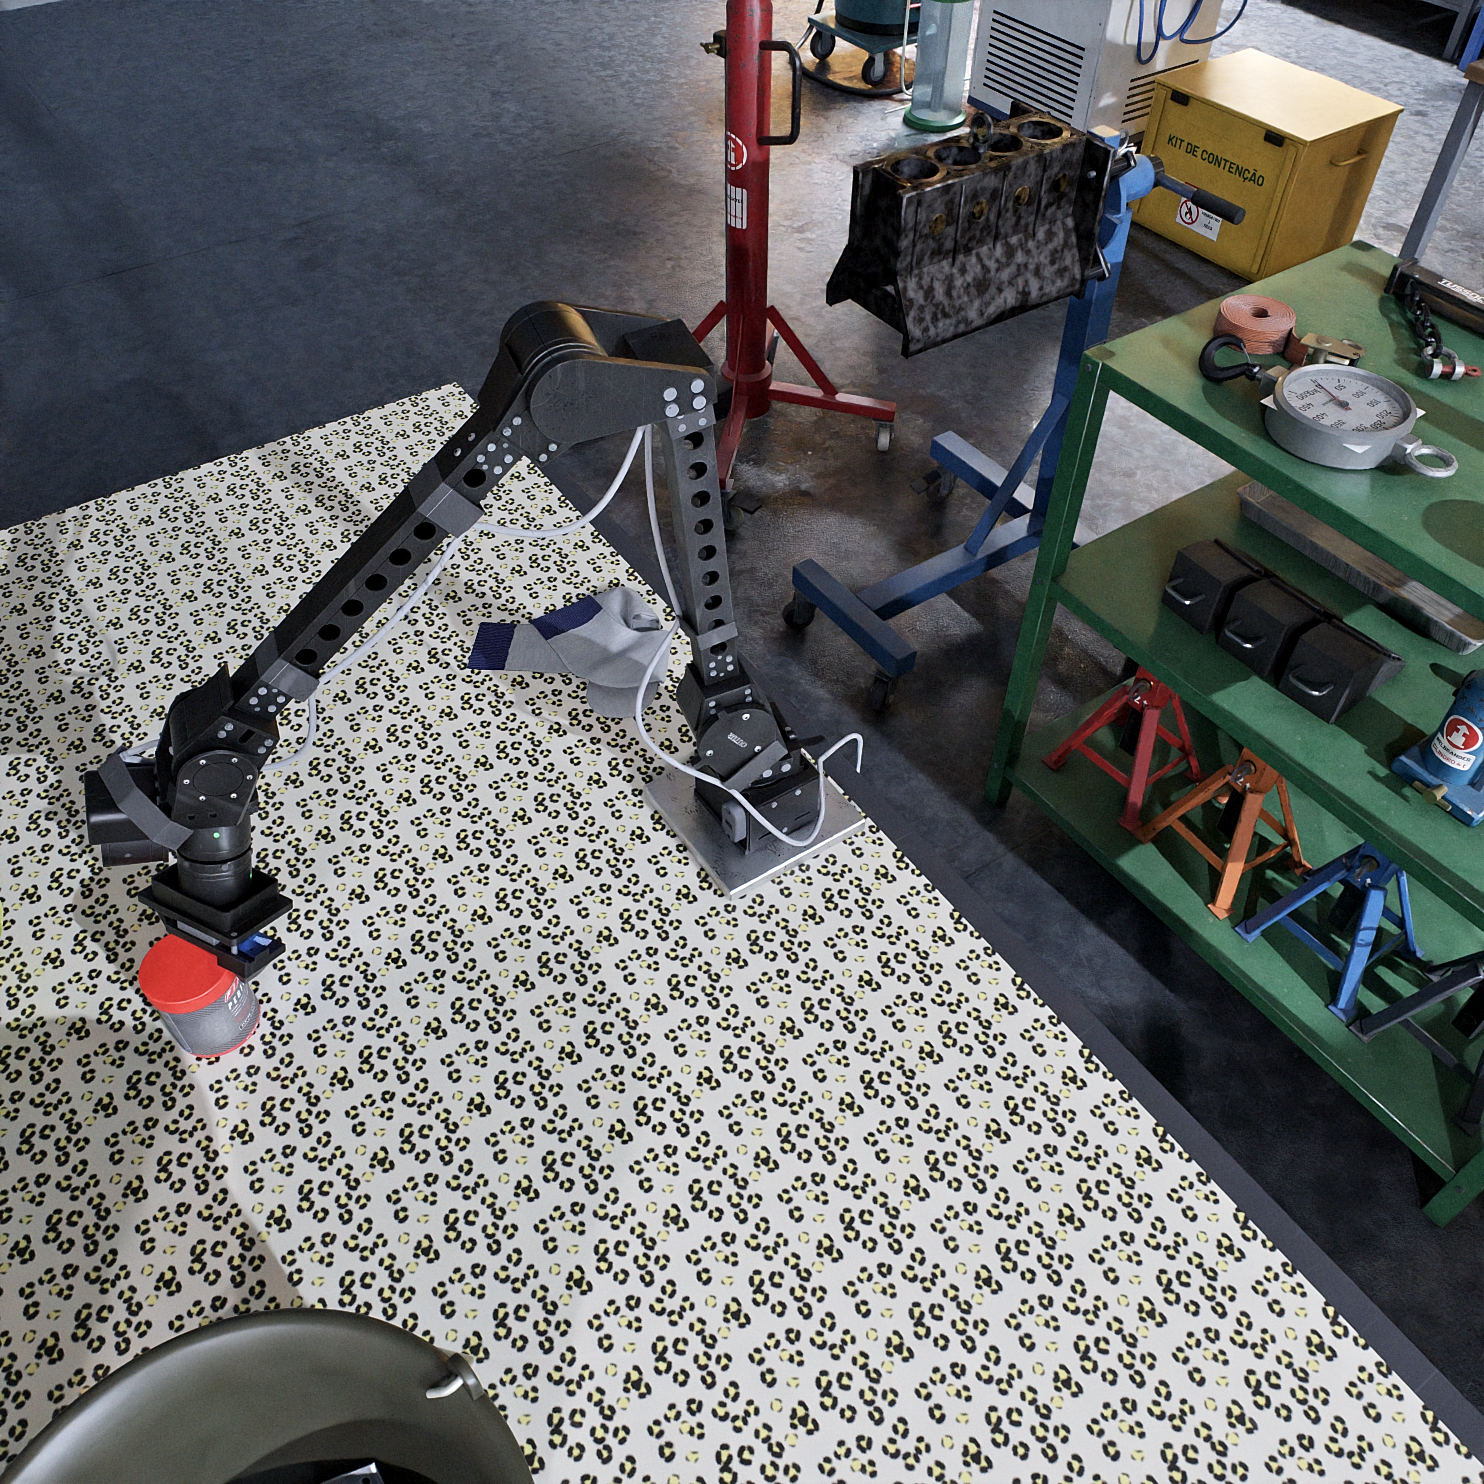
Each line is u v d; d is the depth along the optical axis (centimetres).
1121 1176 104.2
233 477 169.1
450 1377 71.6
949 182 186.6
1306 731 172.3
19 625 149.0
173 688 142.1
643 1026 113.4
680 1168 104.5
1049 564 192.2
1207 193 211.8
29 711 139.5
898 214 185.9
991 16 398.8
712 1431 91.2
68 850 126.5
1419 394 161.7
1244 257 368.4
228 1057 111.1
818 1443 90.7
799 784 122.1
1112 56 373.3
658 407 86.7
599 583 154.7
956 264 197.2
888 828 129.4
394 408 180.4
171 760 99.3
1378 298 178.4
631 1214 101.9
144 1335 95.4
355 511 164.2
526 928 120.5
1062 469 181.1
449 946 119.1
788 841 121.9
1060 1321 96.5
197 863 101.9
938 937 120.0
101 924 120.5
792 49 236.5
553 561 157.5
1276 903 196.5
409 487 89.9
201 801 95.7
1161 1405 92.5
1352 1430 91.5
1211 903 204.7
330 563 157.0
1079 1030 113.7
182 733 94.7
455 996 115.4
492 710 140.0
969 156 195.4
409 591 153.5
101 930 120.1
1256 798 195.6
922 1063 111.1
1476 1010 178.9
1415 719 173.9
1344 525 146.0
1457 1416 92.4
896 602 252.1
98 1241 100.2
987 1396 92.9
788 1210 102.2
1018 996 115.7
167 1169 104.2
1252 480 211.2
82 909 121.7
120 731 137.6
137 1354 94.5
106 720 138.7
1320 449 149.4
